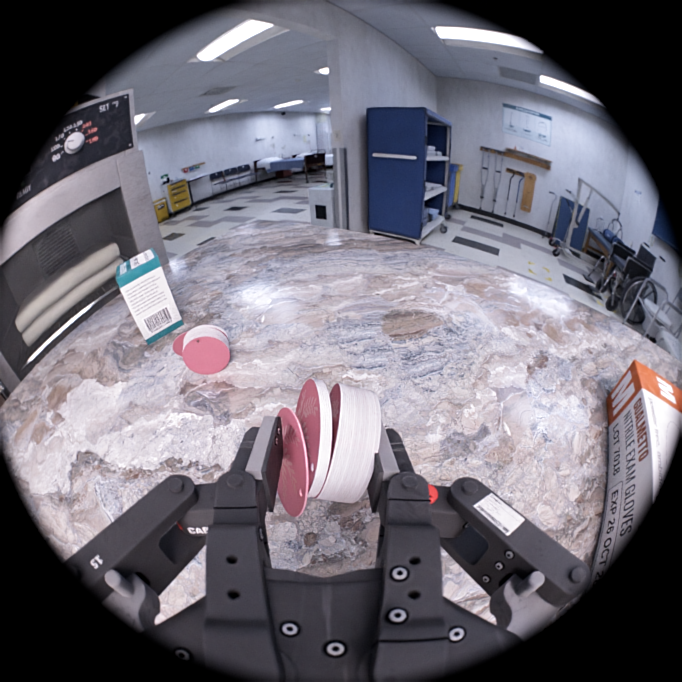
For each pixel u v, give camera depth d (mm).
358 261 453
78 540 105
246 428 221
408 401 237
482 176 3684
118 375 269
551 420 201
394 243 515
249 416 231
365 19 1126
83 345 321
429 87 2770
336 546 146
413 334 306
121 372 273
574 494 138
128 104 304
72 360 293
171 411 233
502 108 2605
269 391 253
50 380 256
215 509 58
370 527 156
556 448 177
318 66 2666
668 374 195
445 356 277
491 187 3712
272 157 7218
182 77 1854
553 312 333
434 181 2826
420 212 2210
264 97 4450
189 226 4314
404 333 308
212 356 257
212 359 260
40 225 253
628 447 122
